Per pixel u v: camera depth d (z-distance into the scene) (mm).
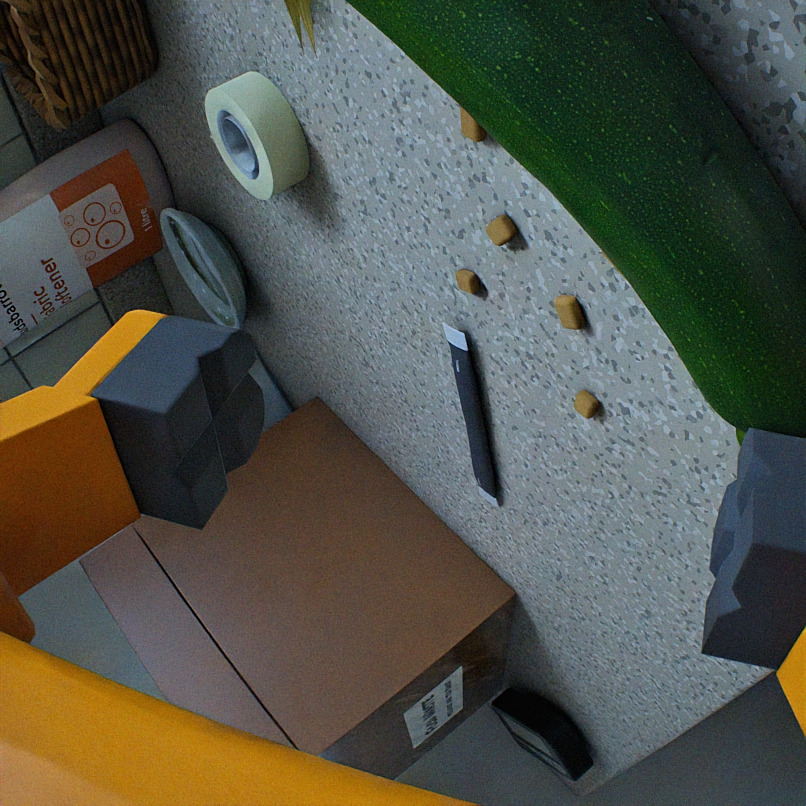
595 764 518
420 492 471
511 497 365
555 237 227
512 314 272
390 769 525
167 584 451
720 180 133
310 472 493
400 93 245
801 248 140
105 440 79
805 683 65
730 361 144
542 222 228
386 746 470
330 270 382
